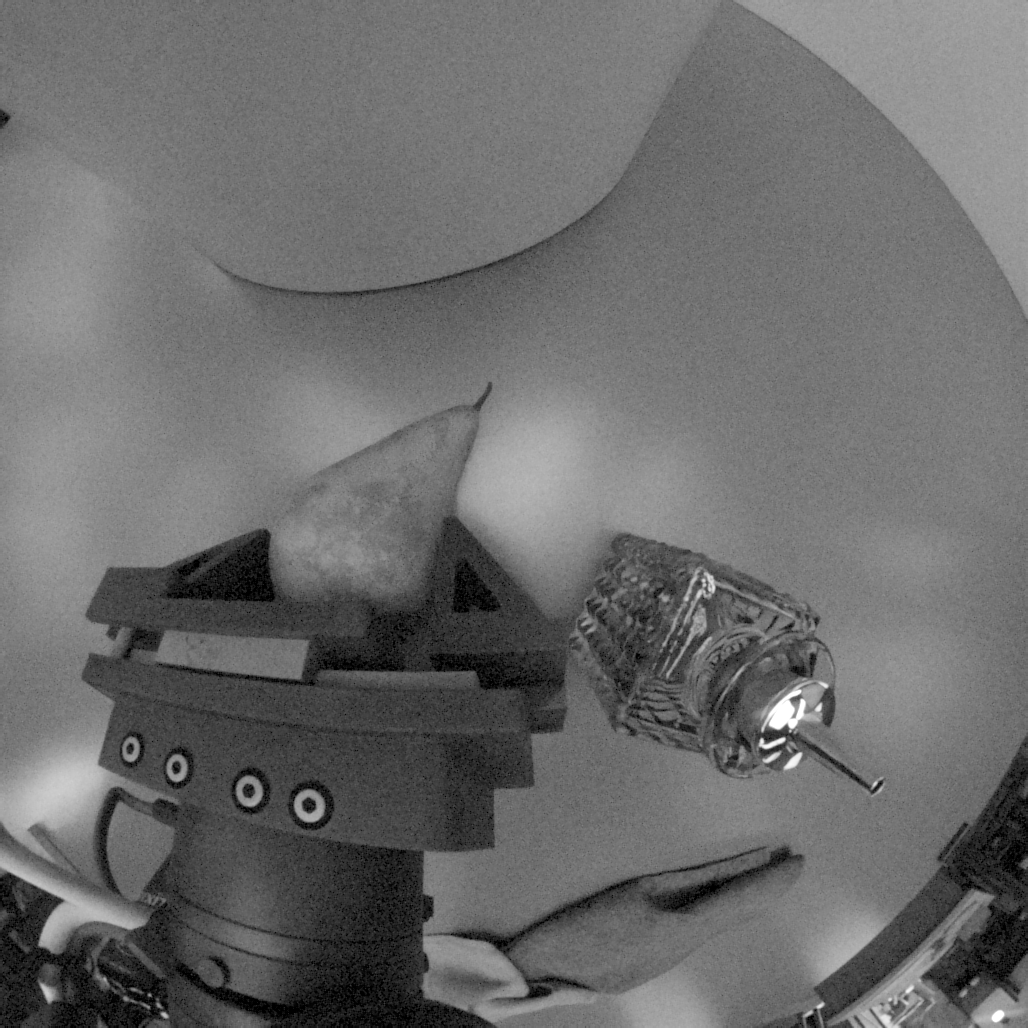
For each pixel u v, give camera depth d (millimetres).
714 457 171
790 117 165
